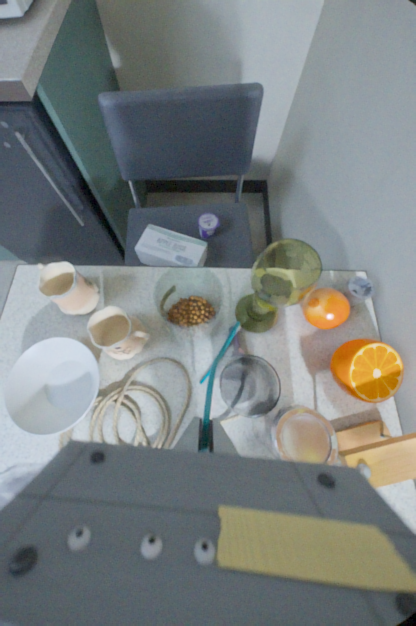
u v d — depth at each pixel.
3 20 0.557
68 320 0.483
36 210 0.879
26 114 0.565
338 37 0.669
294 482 0.096
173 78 0.965
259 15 0.797
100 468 0.098
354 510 0.084
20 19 0.555
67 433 0.407
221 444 0.149
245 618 0.054
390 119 0.468
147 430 0.410
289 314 0.468
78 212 0.881
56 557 0.064
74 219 0.920
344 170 0.616
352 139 0.587
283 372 0.433
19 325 0.483
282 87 0.978
